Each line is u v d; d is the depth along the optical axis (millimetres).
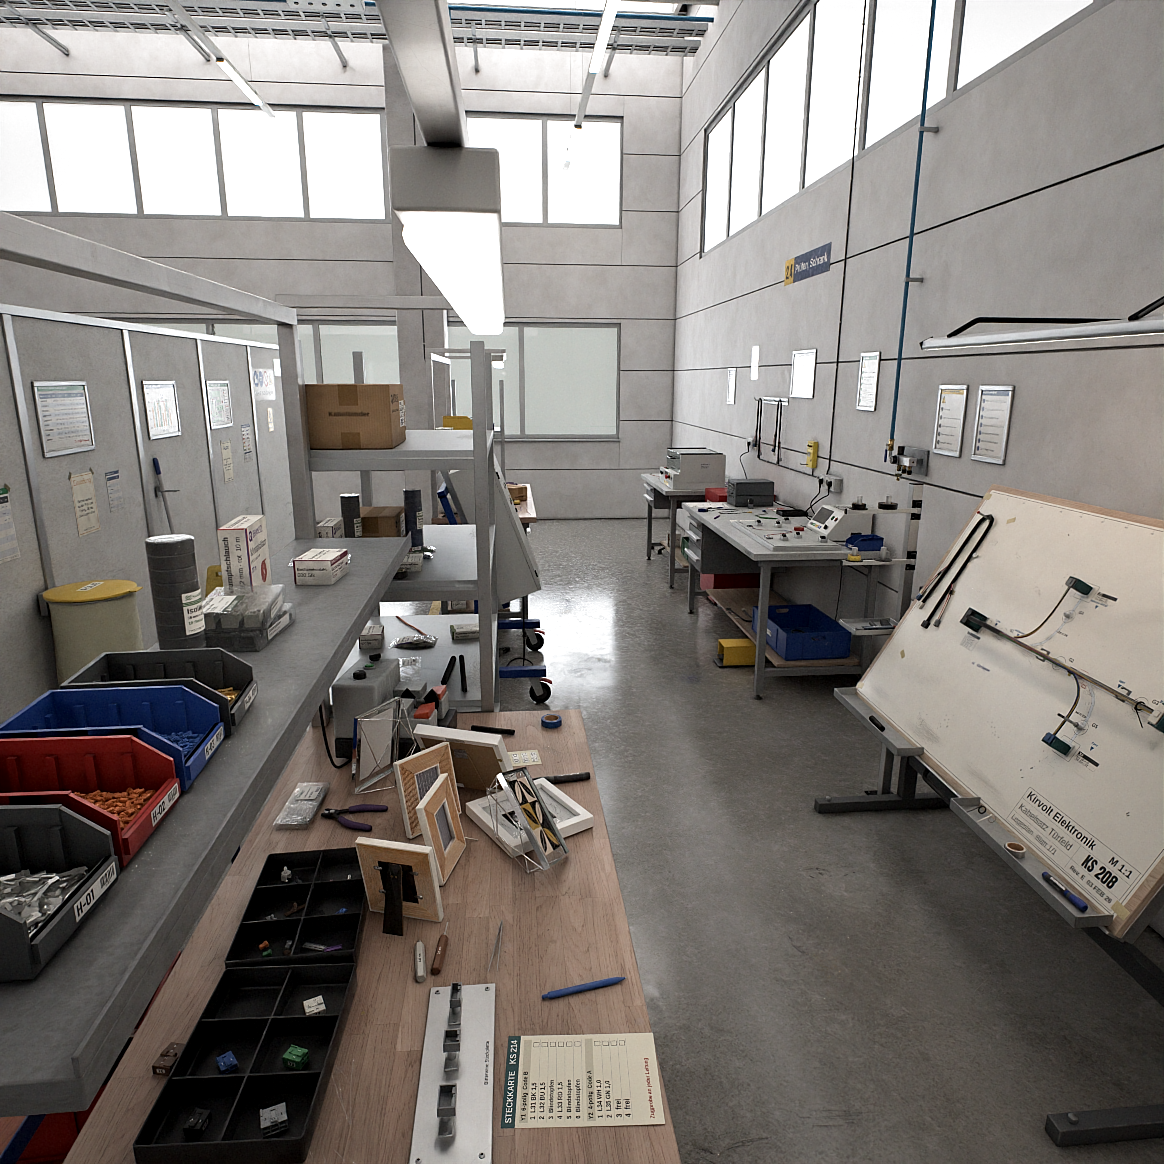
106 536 4155
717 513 5728
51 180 9160
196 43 8632
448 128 547
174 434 5000
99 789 753
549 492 10561
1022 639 2591
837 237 5175
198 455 5408
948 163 3868
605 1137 1007
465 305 1063
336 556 1625
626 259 9939
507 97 9372
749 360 7106
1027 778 2308
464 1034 1155
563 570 7806
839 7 5193
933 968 2537
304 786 1836
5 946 531
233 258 9523
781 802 3531
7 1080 469
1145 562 2306
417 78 456
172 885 650
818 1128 1993
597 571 7771
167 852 695
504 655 5396
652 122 9586
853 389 4981
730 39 7496
